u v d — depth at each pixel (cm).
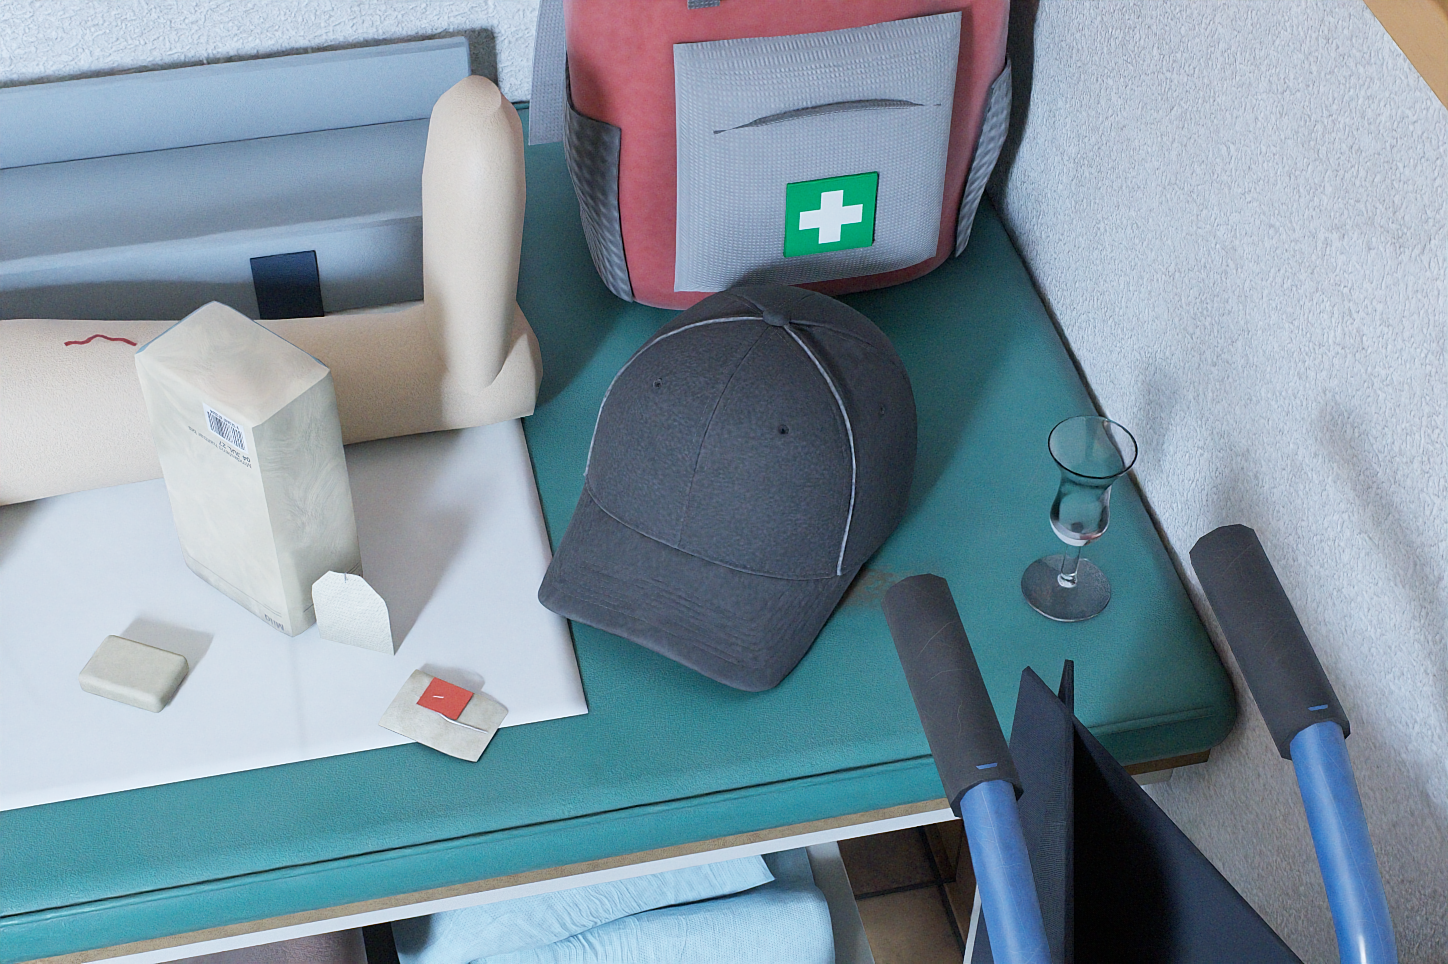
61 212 143.8
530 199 147.9
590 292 141.2
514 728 116.0
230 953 135.3
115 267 132.5
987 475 130.0
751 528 116.8
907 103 124.7
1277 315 108.7
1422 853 101.8
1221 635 122.3
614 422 119.9
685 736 115.8
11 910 108.0
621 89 126.9
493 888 116.5
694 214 129.0
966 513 127.7
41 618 120.7
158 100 146.2
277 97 148.1
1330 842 83.0
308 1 148.1
